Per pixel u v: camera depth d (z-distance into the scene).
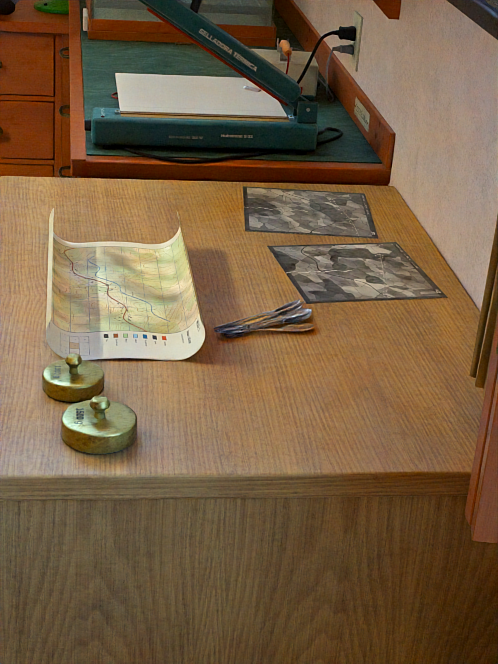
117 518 1.505
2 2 3.992
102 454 1.509
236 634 1.602
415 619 1.628
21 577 1.524
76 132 2.569
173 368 1.719
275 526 1.538
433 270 2.098
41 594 1.538
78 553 1.519
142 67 3.073
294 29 3.507
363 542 1.565
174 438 1.554
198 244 2.127
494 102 1.916
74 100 2.775
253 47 3.341
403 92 2.428
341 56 2.970
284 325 1.866
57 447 1.516
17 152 4.147
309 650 1.628
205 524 1.524
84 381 1.617
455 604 1.626
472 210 2.015
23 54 4.013
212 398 1.651
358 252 2.142
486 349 1.618
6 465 1.472
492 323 1.602
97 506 1.494
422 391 1.710
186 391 1.663
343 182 2.509
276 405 1.647
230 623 1.593
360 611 1.611
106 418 1.530
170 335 1.808
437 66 2.209
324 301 1.950
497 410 1.286
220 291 1.960
